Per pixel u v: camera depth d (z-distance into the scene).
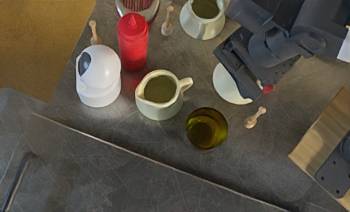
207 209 0.850
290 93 0.952
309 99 0.952
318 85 0.961
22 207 0.828
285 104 0.946
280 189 0.902
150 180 0.856
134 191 0.849
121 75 0.938
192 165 0.902
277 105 0.944
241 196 0.860
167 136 0.913
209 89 0.943
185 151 0.908
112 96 0.878
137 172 0.858
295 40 0.566
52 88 1.845
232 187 0.897
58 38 1.899
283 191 0.901
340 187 0.889
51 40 1.895
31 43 1.886
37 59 1.871
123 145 0.903
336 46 0.545
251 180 0.902
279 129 0.932
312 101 0.951
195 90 0.940
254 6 0.588
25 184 0.839
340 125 0.931
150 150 0.904
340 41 0.531
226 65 0.716
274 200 0.895
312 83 0.961
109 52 0.793
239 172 0.905
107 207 0.839
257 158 0.914
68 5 1.939
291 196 0.900
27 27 1.903
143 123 0.917
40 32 1.901
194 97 0.937
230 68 0.713
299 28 0.551
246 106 0.939
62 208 0.833
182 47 0.962
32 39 1.891
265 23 0.597
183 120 0.923
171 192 0.853
